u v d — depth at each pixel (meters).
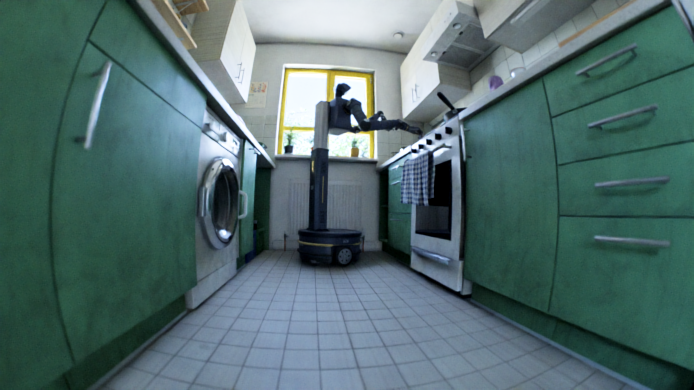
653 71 0.174
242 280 1.329
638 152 0.264
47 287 0.196
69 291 0.245
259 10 1.934
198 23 1.359
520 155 0.683
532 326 0.625
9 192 0.132
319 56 2.591
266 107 2.520
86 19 0.198
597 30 0.278
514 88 0.656
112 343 0.378
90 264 0.309
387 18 2.081
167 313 0.663
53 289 0.208
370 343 0.699
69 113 0.235
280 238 2.519
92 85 0.273
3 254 0.117
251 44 2.014
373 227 2.625
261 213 2.469
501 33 0.982
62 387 0.187
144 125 0.471
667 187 0.195
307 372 0.538
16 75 0.104
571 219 0.479
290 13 2.027
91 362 0.291
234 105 2.480
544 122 0.560
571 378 0.342
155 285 0.536
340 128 1.975
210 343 0.616
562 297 0.479
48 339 0.172
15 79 0.105
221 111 0.990
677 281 0.152
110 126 0.351
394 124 1.750
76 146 0.266
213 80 1.665
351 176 2.608
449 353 0.603
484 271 0.866
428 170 1.302
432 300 1.072
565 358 0.429
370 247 2.606
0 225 0.116
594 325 0.352
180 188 0.691
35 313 0.160
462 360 0.556
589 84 0.370
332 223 2.478
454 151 1.083
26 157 0.159
